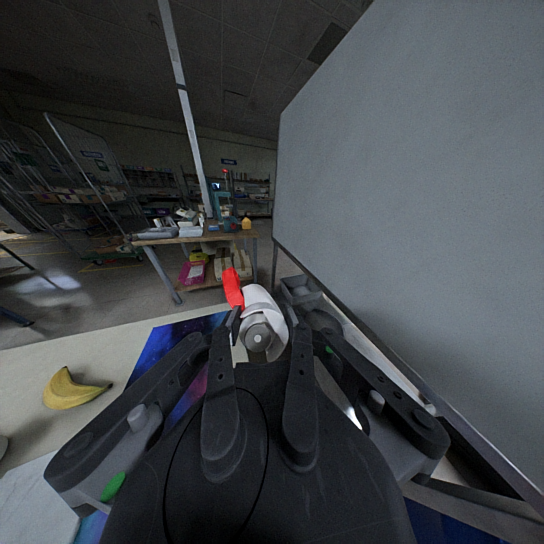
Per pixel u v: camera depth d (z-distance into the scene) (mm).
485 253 169
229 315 118
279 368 63
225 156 4501
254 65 1896
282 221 774
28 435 233
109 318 1202
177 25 1461
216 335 85
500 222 157
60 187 2488
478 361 186
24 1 1308
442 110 184
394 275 272
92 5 1321
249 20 1384
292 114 524
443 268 206
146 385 55
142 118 3465
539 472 154
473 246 177
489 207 162
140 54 1818
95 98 2847
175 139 3885
